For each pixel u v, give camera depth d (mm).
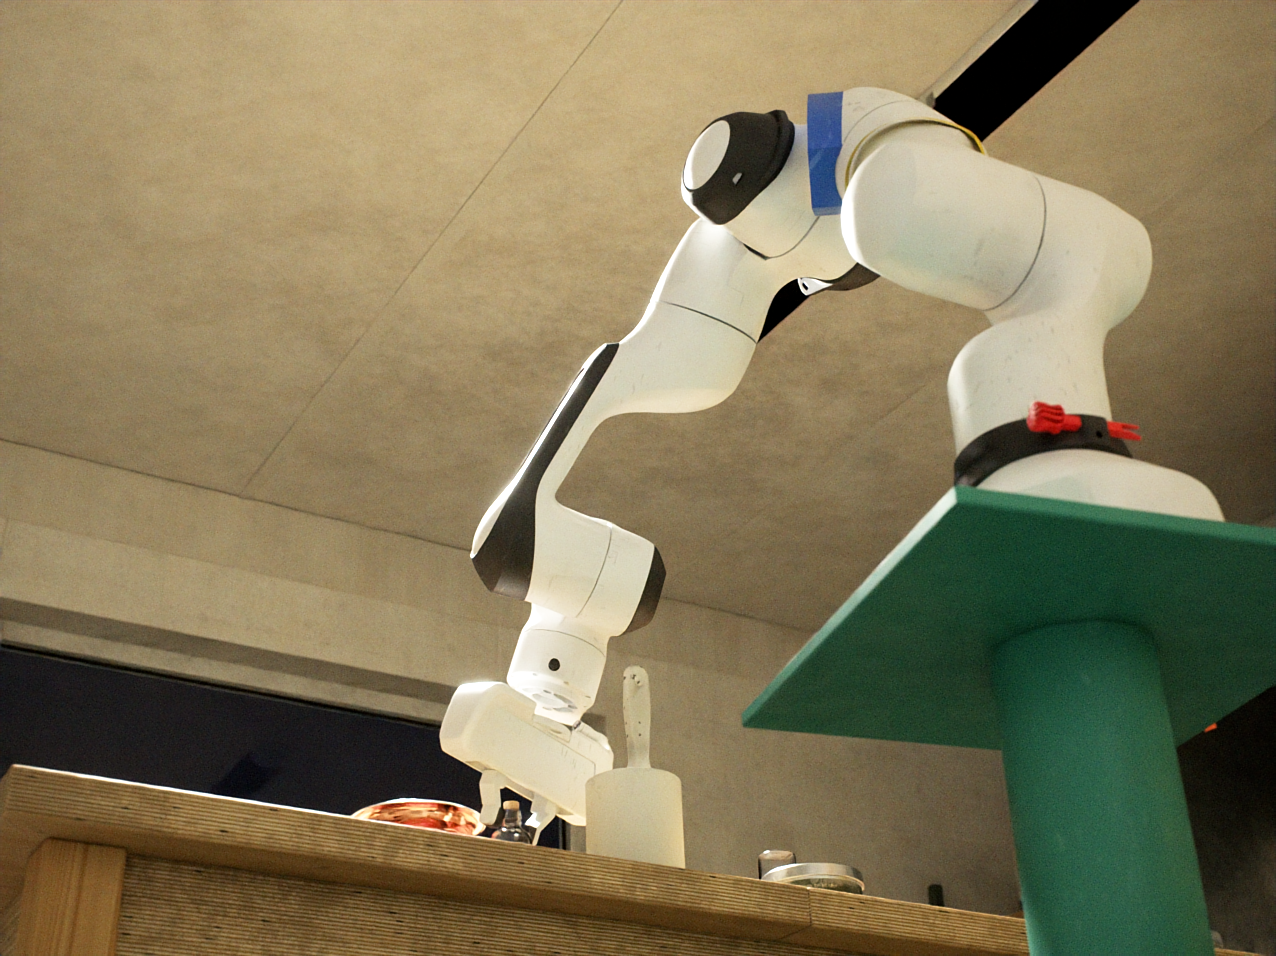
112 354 3789
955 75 3065
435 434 4120
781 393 4010
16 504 4027
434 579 4540
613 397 1614
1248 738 3954
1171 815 1041
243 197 3342
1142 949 991
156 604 4098
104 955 1242
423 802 1609
